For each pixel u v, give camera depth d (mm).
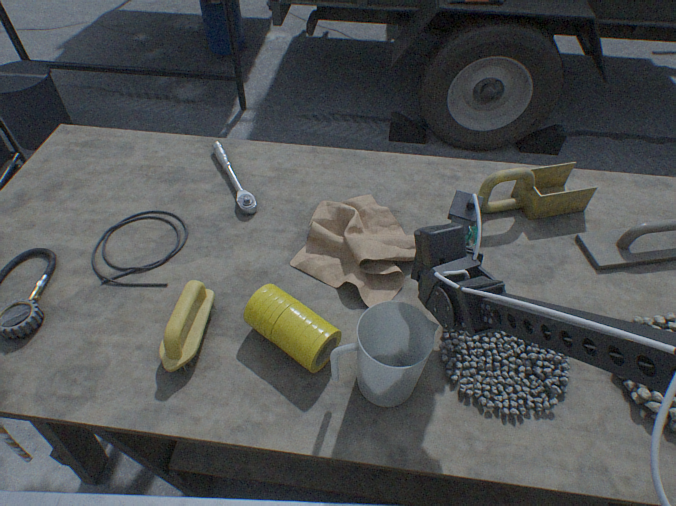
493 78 2205
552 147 2422
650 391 752
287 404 733
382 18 2263
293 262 919
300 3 2223
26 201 1036
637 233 904
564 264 926
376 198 1050
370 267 883
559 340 416
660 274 911
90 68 2631
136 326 825
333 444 693
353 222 931
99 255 933
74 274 901
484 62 2145
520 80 2186
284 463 1149
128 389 748
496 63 2145
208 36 3092
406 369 616
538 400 726
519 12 1888
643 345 326
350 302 862
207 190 1064
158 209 1022
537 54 2028
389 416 722
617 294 878
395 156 1152
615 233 964
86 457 1241
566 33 2395
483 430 708
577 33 2315
